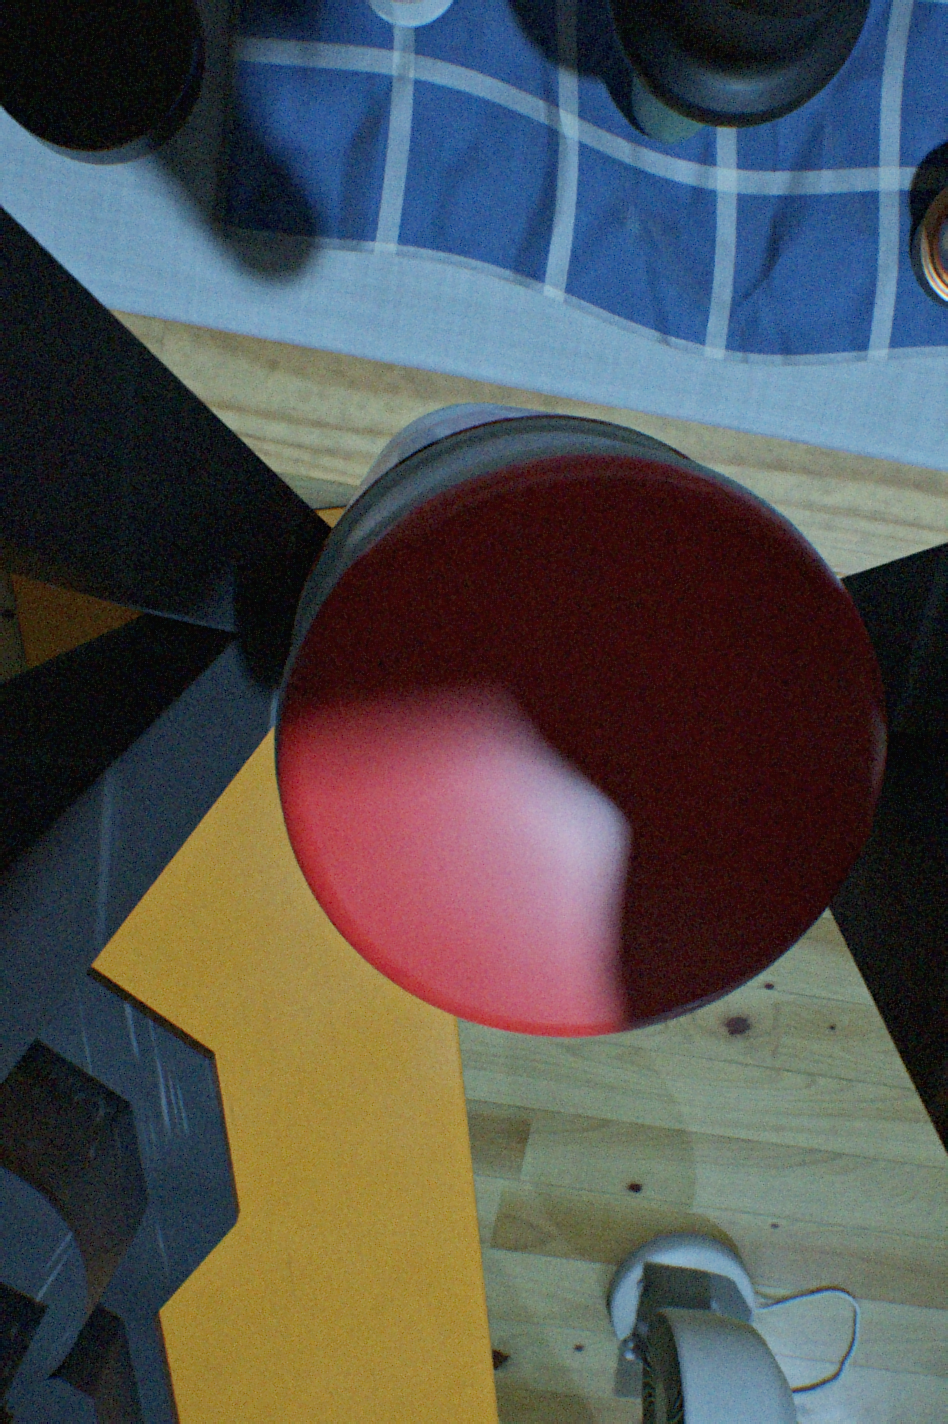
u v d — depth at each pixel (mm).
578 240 308
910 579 55
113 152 281
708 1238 1408
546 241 308
